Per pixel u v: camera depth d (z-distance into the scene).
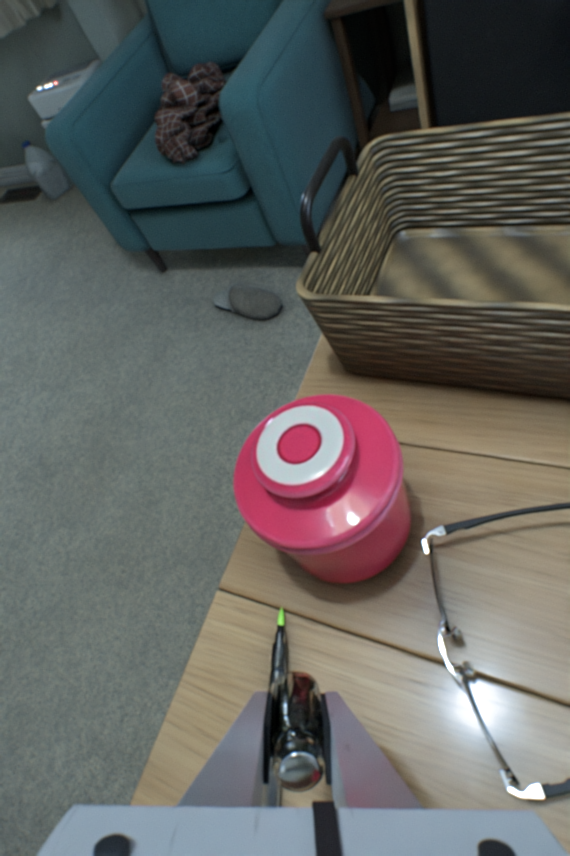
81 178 1.621
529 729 0.277
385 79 1.848
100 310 2.010
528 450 0.357
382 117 1.724
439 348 0.364
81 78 2.007
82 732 1.142
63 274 2.261
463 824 0.098
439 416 0.395
